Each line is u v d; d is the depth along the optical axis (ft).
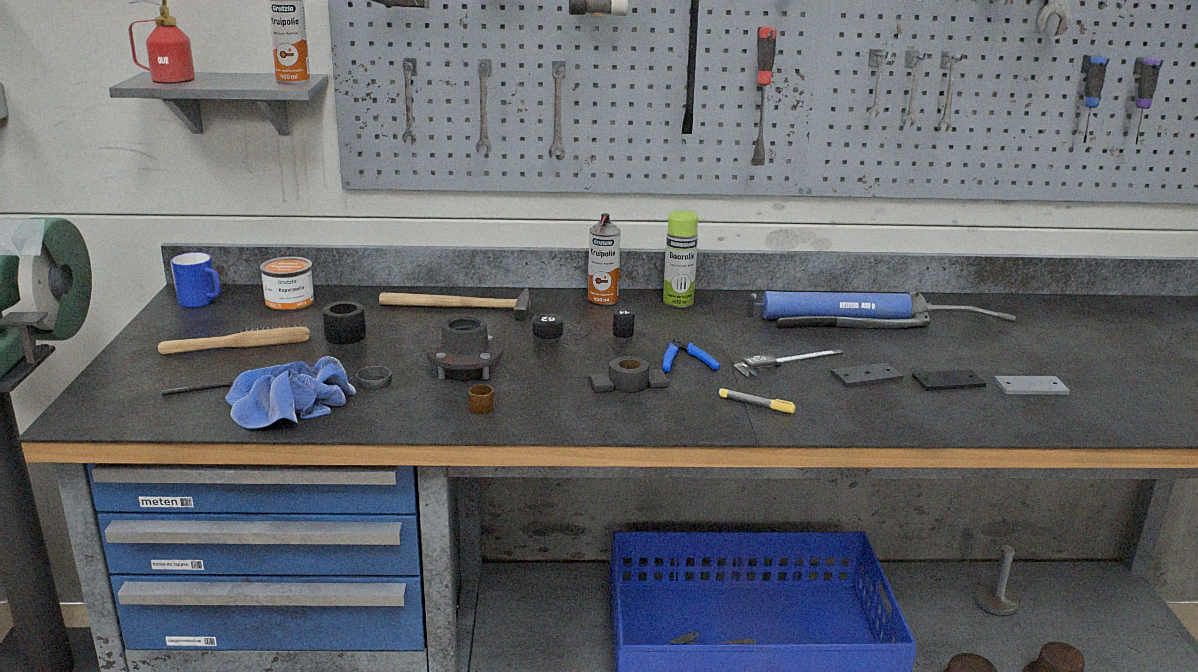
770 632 7.739
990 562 8.670
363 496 5.826
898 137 7.281
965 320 7.278
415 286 7.606
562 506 8.512
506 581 8.286
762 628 7.779
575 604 8.045
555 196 7.431
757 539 8.049
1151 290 7.804
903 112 7.262
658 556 8.084
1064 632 7.865
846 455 5.662
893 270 7.670
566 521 8.573
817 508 8.602
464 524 8.177
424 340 6.734
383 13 6.828
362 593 5.981
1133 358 6.757
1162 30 7.029
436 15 6.844
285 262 7.210
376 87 7.024
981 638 7.785
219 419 5.702
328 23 6.892
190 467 5.629
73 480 5.726
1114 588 8.377
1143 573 8.600
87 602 6.067
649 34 6.939
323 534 5.790
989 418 5.941
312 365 6.354
